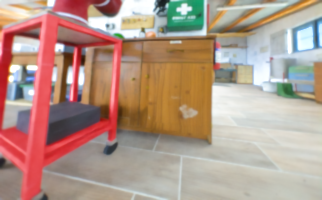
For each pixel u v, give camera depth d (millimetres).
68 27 373
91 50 796
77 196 357
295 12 2545
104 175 430
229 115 1064
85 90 780
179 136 700
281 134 751
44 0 1947
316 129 830
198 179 423
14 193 361
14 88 913
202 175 439
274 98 1842
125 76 740
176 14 981
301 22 2404
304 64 2318
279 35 2885
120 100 734
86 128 476
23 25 380
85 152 547
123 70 746
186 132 638
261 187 398
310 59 2209
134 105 707
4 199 344
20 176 419
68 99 835
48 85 322
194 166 480
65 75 766
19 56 834
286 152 579
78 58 704
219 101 1571
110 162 491
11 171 438
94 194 364
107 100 751
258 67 3798
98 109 530
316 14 2128
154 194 368
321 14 2051
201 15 936
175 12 984
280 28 2944
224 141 660
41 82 309
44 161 318
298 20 2471
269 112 1171
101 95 762
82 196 357
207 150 581
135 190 379
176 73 670
